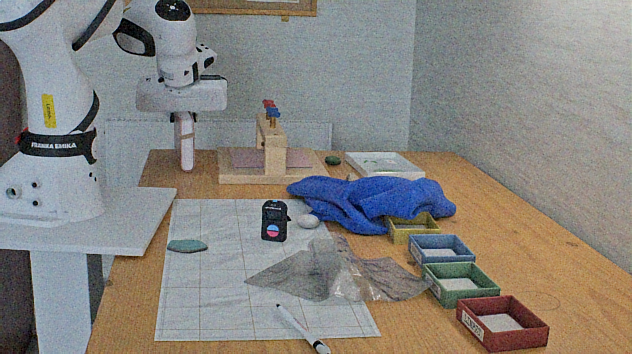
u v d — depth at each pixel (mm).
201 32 2265
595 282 1044
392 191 1252
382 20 2339
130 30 1439
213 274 1027
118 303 916
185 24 1422
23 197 1147
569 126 1332
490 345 822
